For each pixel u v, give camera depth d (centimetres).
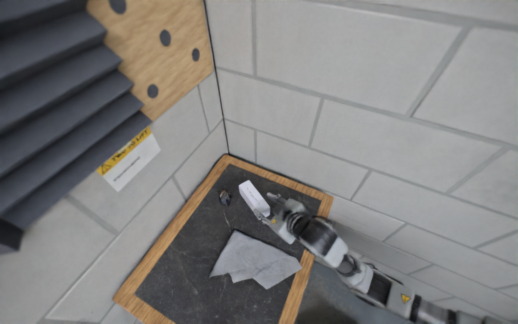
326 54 55.4
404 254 104.0
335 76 58.4
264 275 67.7
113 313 72.0
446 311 53.9
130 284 67.1
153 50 50.0
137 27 44.8
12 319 43.8
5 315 42.4
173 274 68.7
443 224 79.0
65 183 40.1
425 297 125.6
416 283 118.8
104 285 63.5
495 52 41.5
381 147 67.7
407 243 96.8
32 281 44.7
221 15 60.5
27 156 33.0
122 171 54.9
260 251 71.5
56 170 36.9
